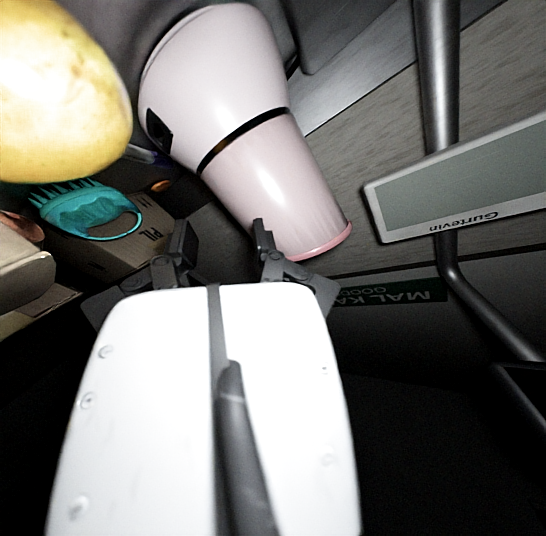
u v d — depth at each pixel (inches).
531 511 24.32
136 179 8.69
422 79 5.21
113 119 2.39
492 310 7.57
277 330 2.68
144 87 3.82
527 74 5.91
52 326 40.37
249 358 2.38
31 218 6.97
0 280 2.52
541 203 5.92
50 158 2.29
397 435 35.85
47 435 35.29
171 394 2.08
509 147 5.09
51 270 3.67
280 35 4.98
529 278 11.93
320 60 5.54
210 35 3.28
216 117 4.15
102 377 2.21
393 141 8.10
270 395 2.15
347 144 8.61
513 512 24.80
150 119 4.45
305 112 7.68
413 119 7.39
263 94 4.14
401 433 35.82
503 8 5.16
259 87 4.02
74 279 42.52
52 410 36.71
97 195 6.01
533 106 6.39
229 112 4.11
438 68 4.83
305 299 3.13
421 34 4.60
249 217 6.38
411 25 5.46
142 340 2.47
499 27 5.40
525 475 26.53
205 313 2.77
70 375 40.13
